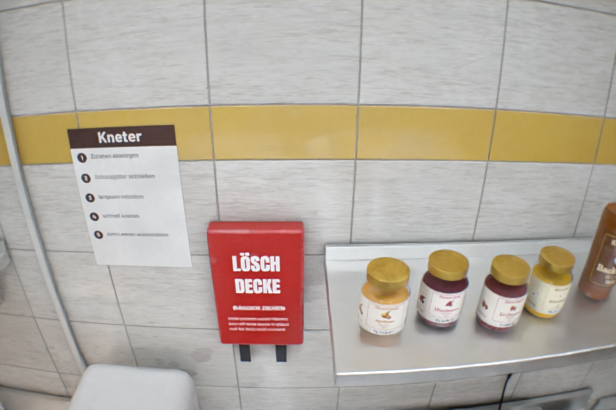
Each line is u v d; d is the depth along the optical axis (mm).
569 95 731
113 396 807
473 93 735
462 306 681
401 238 865
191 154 785
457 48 700
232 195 822
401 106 748
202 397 1083
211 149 781
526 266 647
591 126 757
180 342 991
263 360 1016
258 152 784
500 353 629
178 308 944
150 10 670
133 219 843
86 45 692
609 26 668
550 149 780
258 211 837
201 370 1034
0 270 844
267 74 723
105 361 1030
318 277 906
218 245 824
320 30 690
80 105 740
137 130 762
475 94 736
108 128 759
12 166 774
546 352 621
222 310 895
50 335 995
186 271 899
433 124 761
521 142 775
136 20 677
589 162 792
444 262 665
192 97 738
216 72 720
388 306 634
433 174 804
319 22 685
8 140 750
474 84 728
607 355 623
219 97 739
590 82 718
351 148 782
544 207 837
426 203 831
